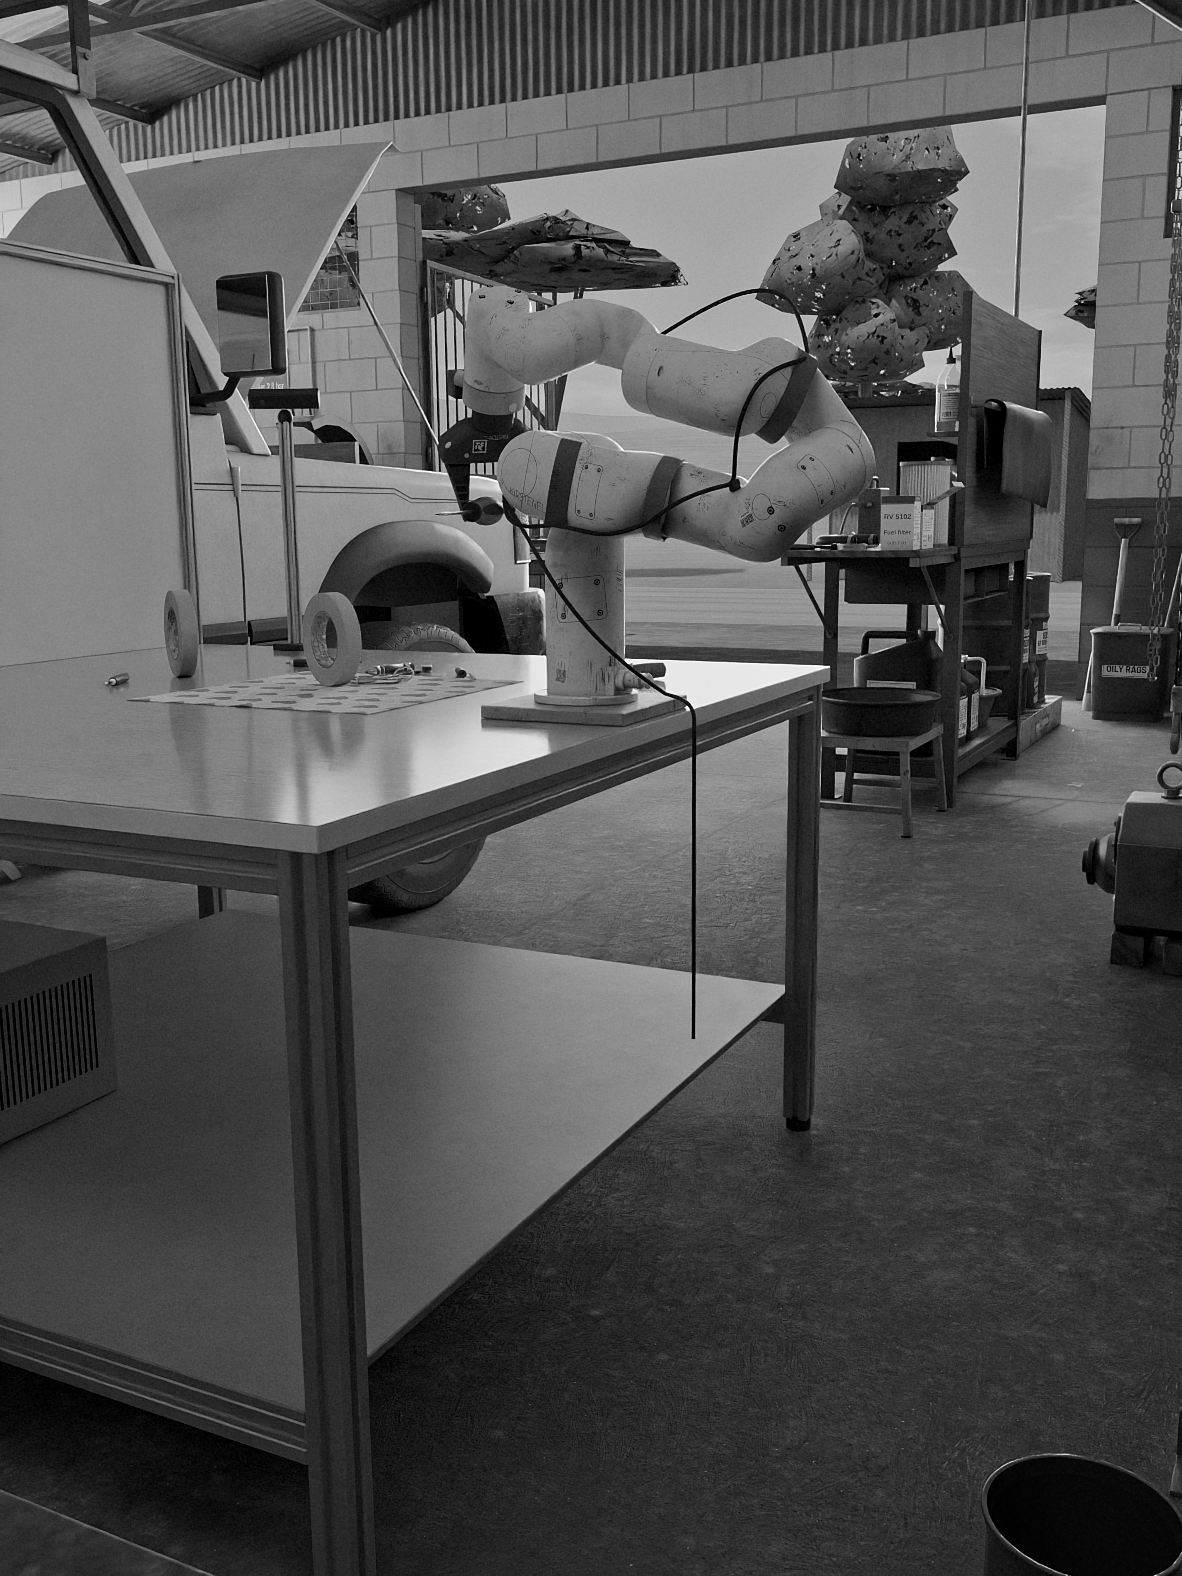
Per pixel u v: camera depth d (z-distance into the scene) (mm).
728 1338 1812
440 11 8930
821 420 1581
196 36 8989
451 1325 1849
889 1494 1521
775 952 3403
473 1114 1916
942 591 5141
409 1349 1796
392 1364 1765
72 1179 1740
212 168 4033
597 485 1587
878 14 7788
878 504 5101
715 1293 1917
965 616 6268
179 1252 1564
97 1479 1560
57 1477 1564
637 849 4468
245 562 3099
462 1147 1816
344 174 3806
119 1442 1622
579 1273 1972
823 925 3621
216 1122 1900
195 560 2832
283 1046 2171
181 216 3908
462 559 3810
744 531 1542
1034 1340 1799
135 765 1448
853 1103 2528
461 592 4405
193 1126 1889
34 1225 1628
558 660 1746
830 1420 1646
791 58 7944
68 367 2541
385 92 9191
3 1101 1837
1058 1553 1323
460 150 8926
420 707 1864
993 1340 1800
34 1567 134
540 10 8638
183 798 1273
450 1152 1802
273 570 3181
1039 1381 1715
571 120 8571
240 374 2913
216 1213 1651
